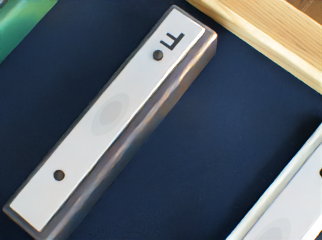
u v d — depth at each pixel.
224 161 0.421
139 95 0.387
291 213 0.357
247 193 0.413
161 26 0.401
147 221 0.412
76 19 0.464
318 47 0.449
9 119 0.443
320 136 0.380
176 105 0.436
